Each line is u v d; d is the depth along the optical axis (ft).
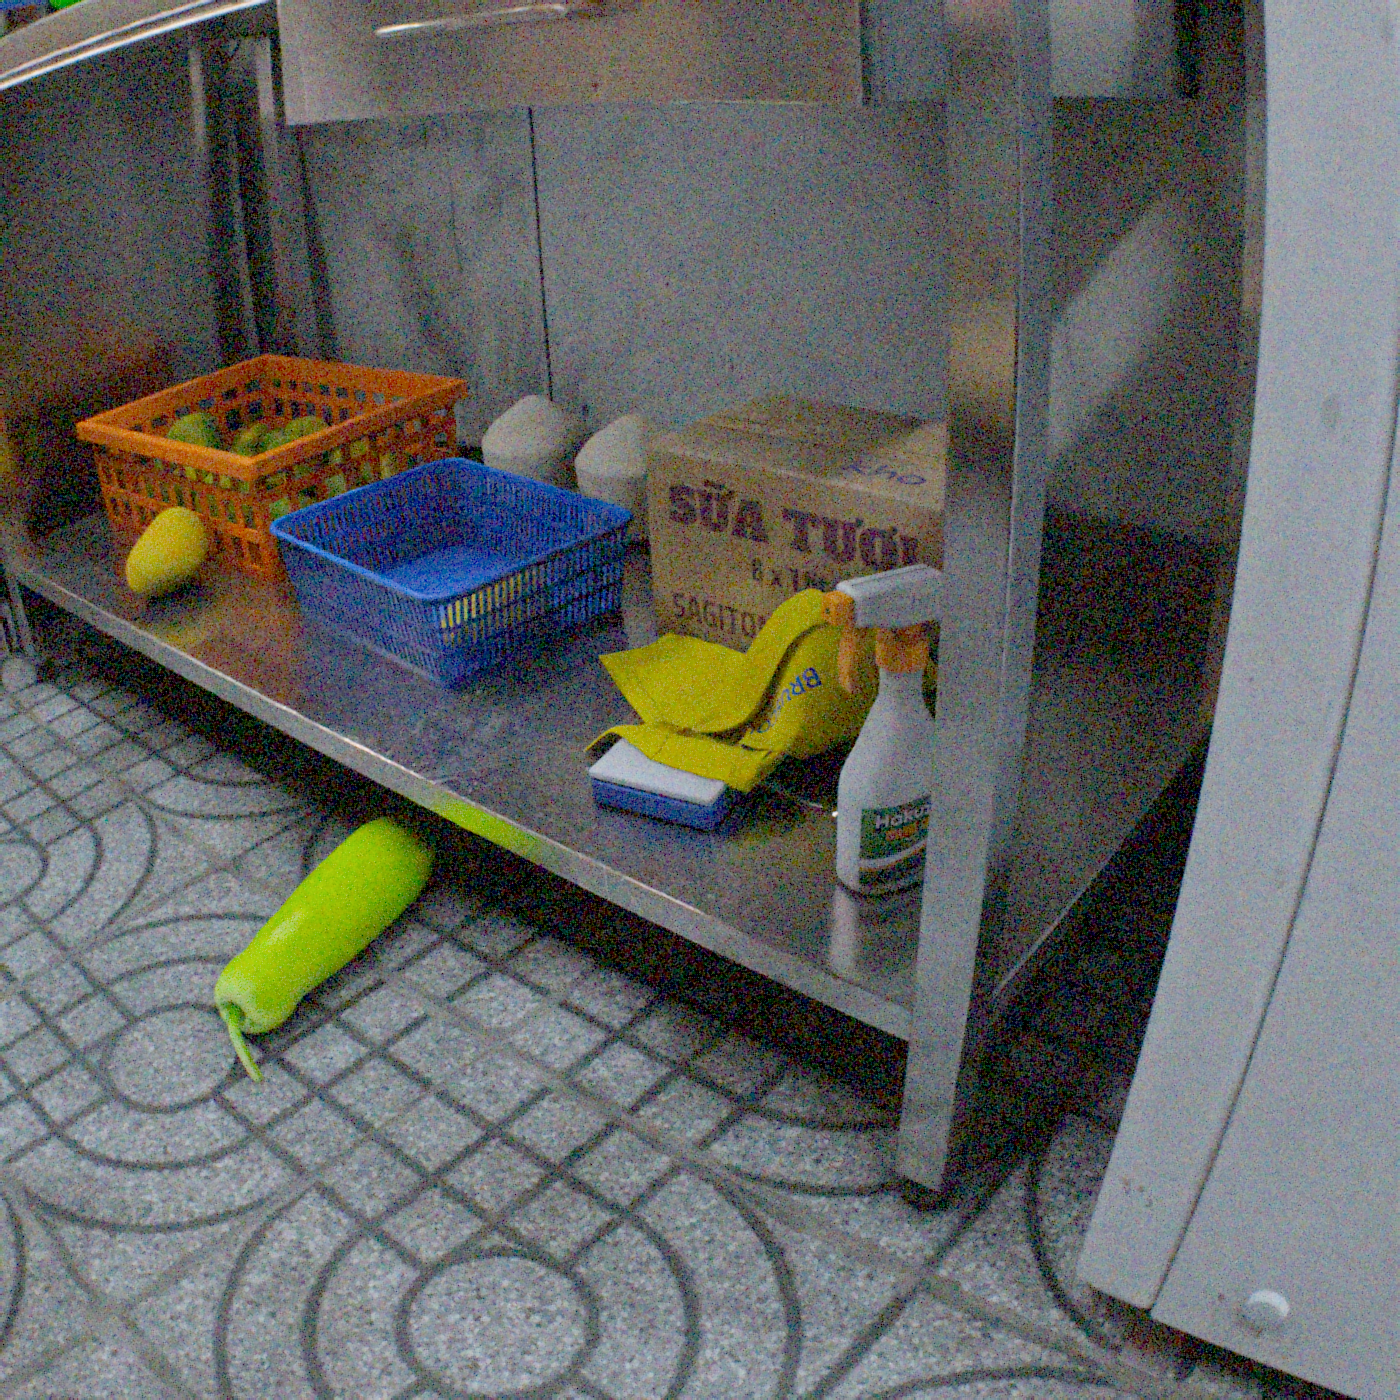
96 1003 3.511
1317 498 1.454
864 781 2.739
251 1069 3.219
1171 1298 2.178
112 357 5.518
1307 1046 1.774
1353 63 1.167
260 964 3.352
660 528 3.812
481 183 5.107
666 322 4.812
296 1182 2.937
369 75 2.311
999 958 2.659
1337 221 1.279
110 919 3.869
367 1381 2.420
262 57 5.212
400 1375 2.439
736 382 4.725
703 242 4.536
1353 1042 1.712
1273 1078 1.840
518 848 3.217
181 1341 2.477
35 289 5.067
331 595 4.070
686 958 3.661
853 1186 2.890
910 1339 2.483
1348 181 1.245
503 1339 2.535
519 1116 3.144
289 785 4.541
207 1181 2.925
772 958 2.758
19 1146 2.980
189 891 4.000
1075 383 3.846
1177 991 1.904
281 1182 2.935
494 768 3.413
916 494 3.305
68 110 4.845
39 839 4.274
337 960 3.533
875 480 3.385
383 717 3.675
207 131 5.471
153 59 5.078
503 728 3.591
